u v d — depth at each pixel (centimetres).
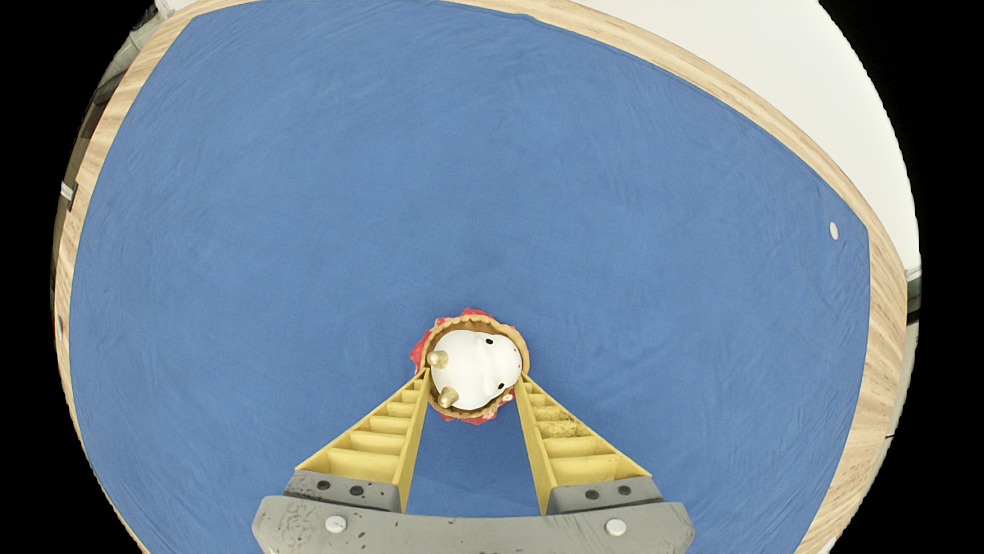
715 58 31.5
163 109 28.5
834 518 24.2
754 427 26.5
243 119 28.4
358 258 27.0
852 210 31.7
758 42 24.9
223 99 28.8
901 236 28.1
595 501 9.4
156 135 27.9
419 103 29.3
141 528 19.2
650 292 27.8
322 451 11.1
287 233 27.0
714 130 30.9
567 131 29.5
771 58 25.8
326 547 6.3
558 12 32.2
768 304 28.3
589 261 27.9
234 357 25.2
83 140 111.8
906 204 20.2
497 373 18.6
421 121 29.0
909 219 21.2
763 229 29.5
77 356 22.4
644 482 10.0
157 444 22.9
